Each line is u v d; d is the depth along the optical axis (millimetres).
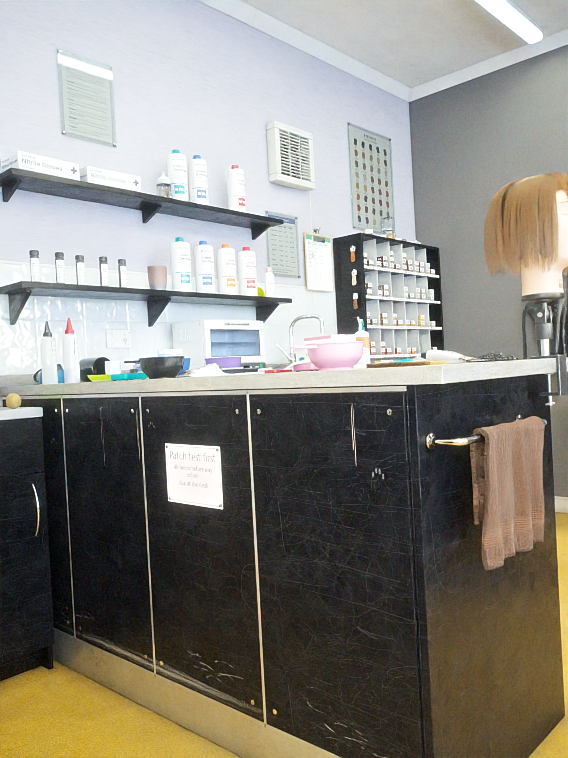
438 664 1229
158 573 1747
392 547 1242
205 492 1602
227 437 1541
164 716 1763
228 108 3206
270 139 3376
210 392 1575
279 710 1464
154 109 2883
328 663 1362
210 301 2949
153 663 1782
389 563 1248
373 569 1274
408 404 1211
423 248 4144
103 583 1933
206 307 3059
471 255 4159
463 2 3329
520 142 3917
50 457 2114
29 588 2037
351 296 3691
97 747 1638
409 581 1220
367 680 1296
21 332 2409
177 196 2803
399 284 3968
